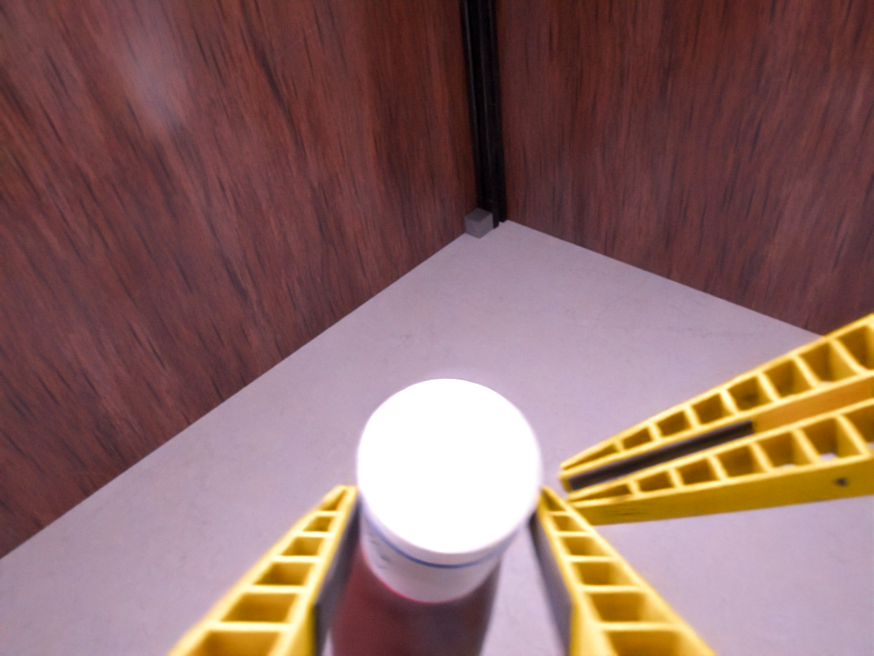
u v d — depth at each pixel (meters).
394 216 0.997
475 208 1.145
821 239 0.782
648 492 0.169
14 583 0.704
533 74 0.947
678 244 0.935
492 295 1.003
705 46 0.751
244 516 0.739
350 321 0.993
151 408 0.804
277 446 0.815
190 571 0.692
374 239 0.984
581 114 0.927
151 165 0.684
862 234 0.744
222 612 0.095
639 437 0.186
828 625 0.576
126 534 0.738
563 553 0.116
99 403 0.747
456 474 0.134
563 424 0.790
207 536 0.724
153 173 0.689
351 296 0.996
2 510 0.710
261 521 0.731
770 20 0.687
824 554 0.627
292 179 0.827
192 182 0.726
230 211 0.778
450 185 1.068
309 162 0.836
